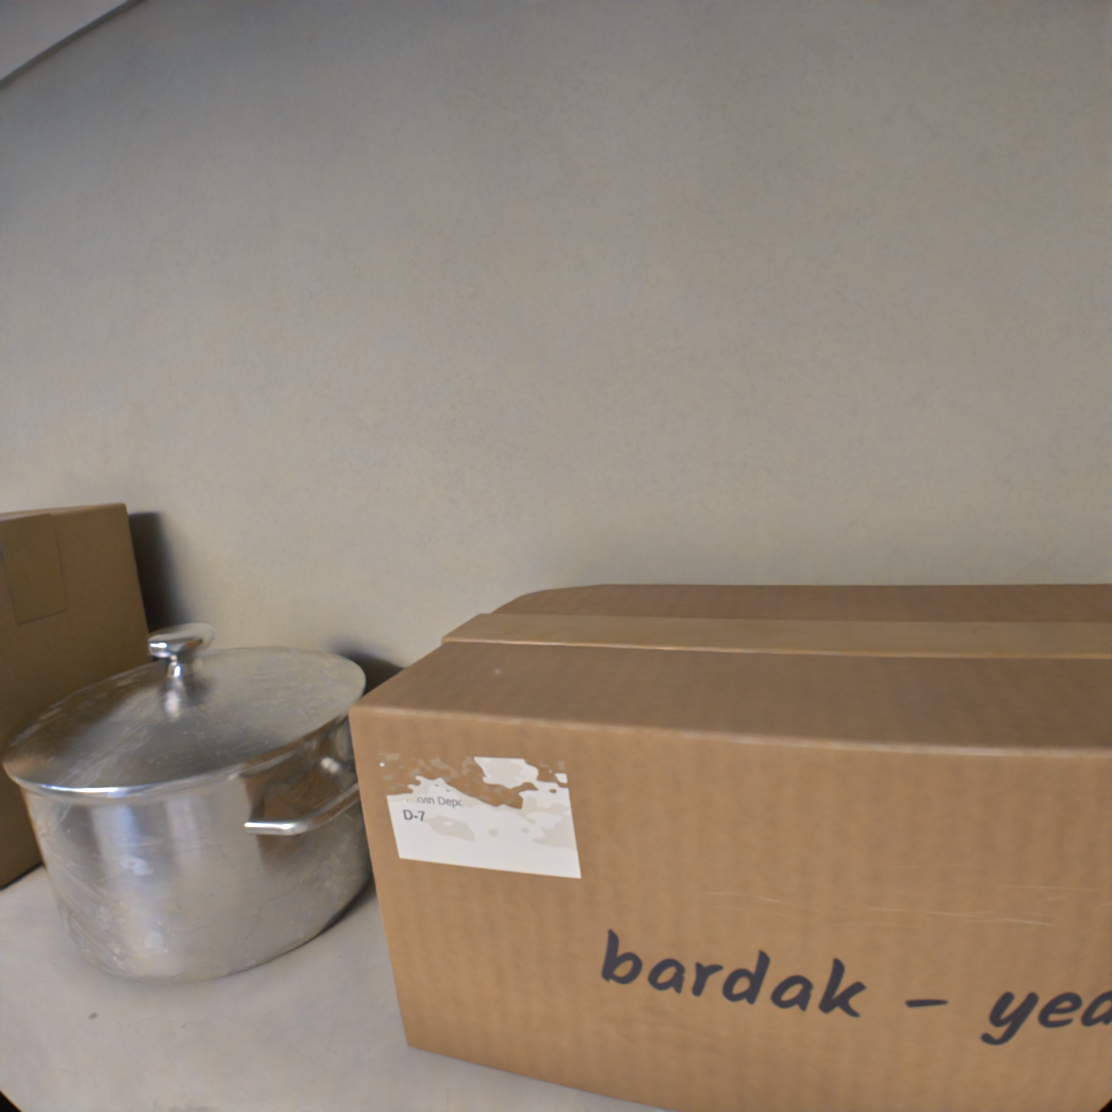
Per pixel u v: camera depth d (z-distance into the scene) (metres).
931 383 0.365
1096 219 0.323
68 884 0.312
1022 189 0.332
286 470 0.505
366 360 0.468
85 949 0.322
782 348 0.386
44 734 0.332
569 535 0.446
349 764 0.383
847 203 0.361
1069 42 0.308
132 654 0.521
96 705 0.351
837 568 0.399
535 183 0.411
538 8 0.390
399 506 0.481
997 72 0.324
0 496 0.619
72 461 0.576
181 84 0.476
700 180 0.383
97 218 0.522
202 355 0.510
